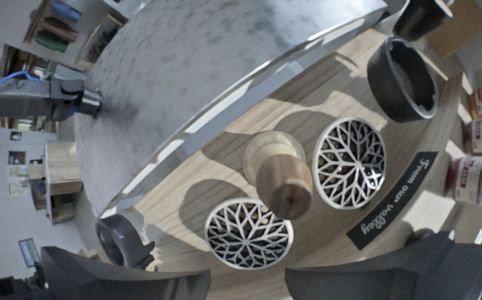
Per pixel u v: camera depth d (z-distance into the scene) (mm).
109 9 1220
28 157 1180
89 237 1676
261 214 161
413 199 83
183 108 184
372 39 150
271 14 161
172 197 227
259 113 200
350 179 149
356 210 159
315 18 144
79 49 1377
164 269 233
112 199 223
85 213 1650
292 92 190
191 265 217
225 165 208
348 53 166
